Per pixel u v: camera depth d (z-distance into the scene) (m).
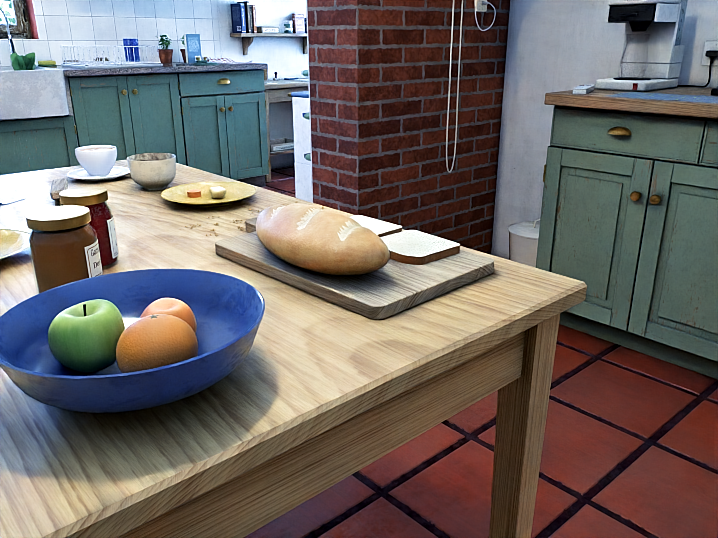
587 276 2.372
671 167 2.056
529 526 1.080
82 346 0.626
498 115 3.136
